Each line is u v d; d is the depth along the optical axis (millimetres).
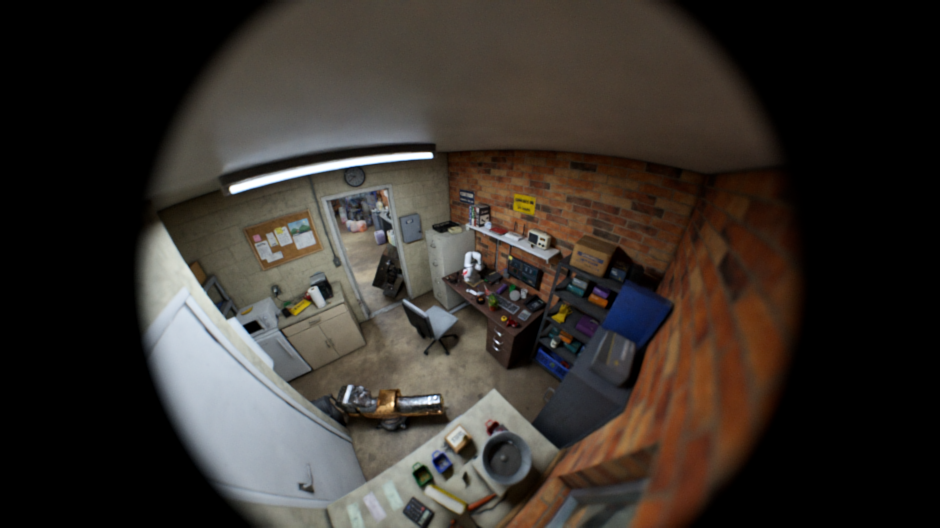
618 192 1296
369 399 1587
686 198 933
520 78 176
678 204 987
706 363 256
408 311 2147
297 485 560
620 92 164
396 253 3451
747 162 241
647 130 298
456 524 614
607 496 374
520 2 65
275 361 1728
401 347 2603
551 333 2084
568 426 880
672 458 187
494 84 199
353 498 661
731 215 369
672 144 353
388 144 906
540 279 2266
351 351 2467
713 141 216
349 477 1040
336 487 821
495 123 473
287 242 1839
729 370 183
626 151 752
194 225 1087
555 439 1024
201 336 480
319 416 1210
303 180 1730
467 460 897
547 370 2164
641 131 320
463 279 2770
